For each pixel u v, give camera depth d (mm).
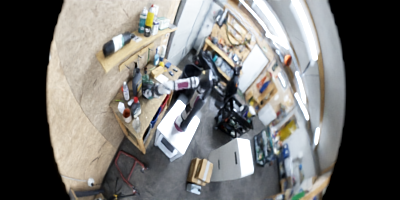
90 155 305
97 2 127
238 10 2579
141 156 1159
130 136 1212
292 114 3369
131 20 477
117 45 357
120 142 978
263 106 3900
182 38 2047
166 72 1174
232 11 2685
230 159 1197
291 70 2207
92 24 164
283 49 1962
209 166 1250
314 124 1019
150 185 980
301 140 2056
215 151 1606
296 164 1757
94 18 160
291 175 1631
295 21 559
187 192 1183
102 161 517
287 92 3213
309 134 1578
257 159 2225
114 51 357
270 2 932
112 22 313
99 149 468
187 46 3020
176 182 1213
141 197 785
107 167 632
